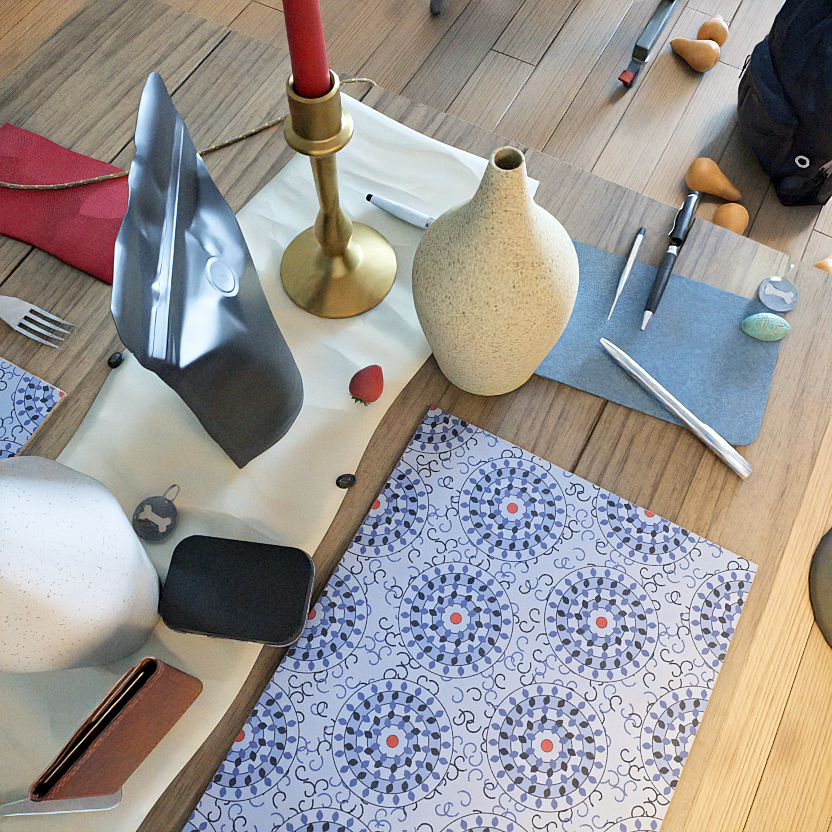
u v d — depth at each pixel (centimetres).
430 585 51.0
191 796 46.1
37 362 58.0
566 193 64.8
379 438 55.7
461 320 46.4
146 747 45.4
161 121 39.5
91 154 66.2
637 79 167.4
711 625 50.0
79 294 60.4
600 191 64.9
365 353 58.3
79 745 37.2
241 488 53.9
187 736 47.3
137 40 71.9
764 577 51.7
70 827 45.2
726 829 111.0
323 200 52.8
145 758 46.8
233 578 49.2
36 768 46.5
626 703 48.1
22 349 58.4
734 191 154.7
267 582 49.1
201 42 71.8
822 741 115.9
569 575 51.3
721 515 53.5
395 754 46.8
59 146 65.8
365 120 67.7
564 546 52.1
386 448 55.3
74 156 65.4
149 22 72.9
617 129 165.1
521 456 54.7
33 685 48.5
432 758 46.7
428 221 61.9
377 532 52.4
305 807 45.6
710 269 61.8
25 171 64.8
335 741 47.1
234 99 68.8
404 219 62.6
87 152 66.3
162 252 38.3
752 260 62.2
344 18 178.5
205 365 39.9
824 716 117.4
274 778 46.2
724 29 169.6
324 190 51.7
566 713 47.8
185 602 48.6
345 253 58.4
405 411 56.5
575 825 45.3
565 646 49.5
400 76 170.9
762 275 61.6
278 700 48.0
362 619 50.1
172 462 54.7
